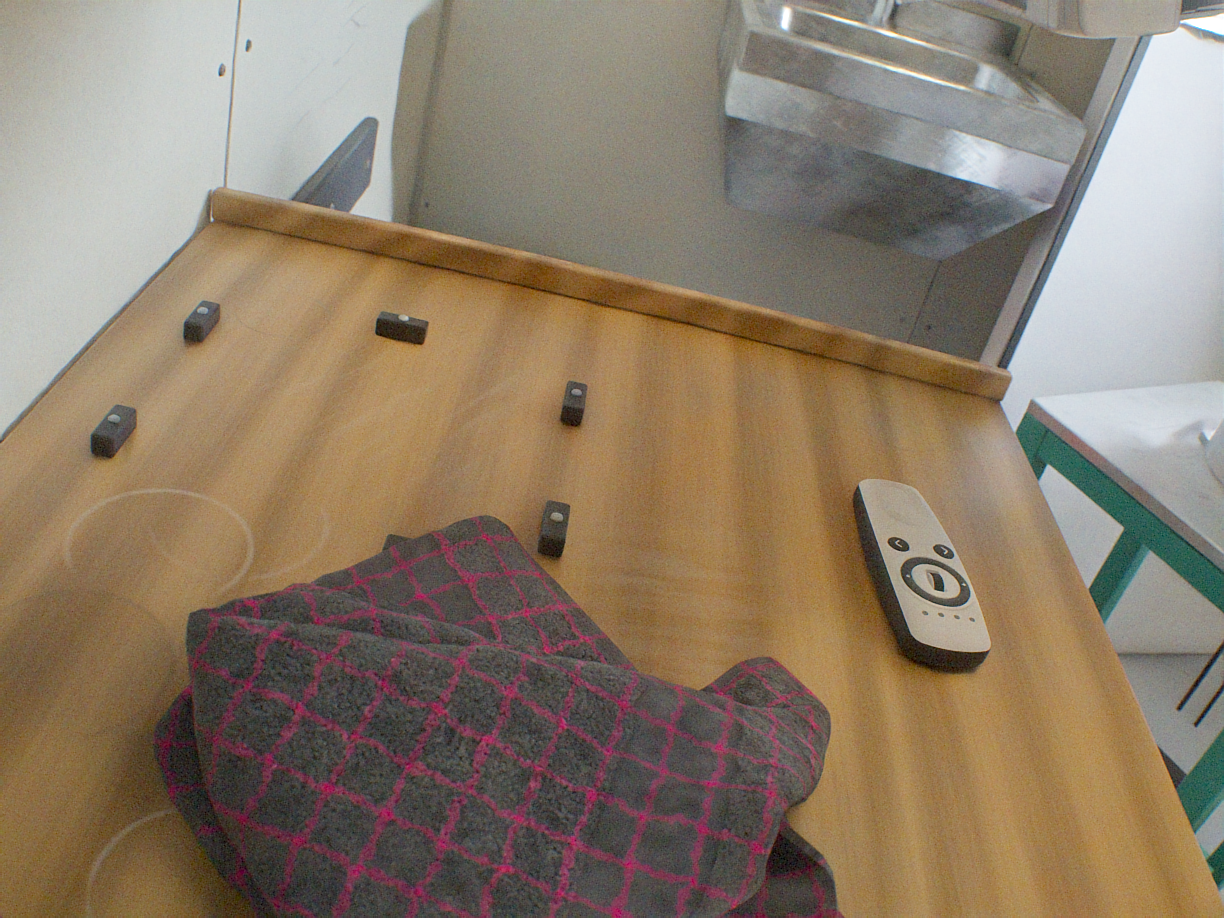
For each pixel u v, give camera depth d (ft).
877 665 1.704
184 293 2.154
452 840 1.119
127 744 1.256
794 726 1.436
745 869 1.184
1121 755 1.652
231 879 1.110
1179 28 4.008
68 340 1.858
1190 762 5.683
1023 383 4.925
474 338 2.266
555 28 5.045
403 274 2.437
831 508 2.047
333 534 1.662
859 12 4.876
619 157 5.384
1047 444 3.612
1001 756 1.592
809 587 1.830
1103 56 4.952
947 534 2.067
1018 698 1.713
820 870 1.226
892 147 4.084
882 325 5.812
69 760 1.215
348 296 2.295
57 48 1.545
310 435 1.857
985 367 2.581
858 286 5.697
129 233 2.022
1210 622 6.308
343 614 1.285
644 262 5.687
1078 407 3.677
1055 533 2.167
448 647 1.256
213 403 1.867
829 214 4.685
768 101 4.016
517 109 5.272
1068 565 2.079
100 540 1.526
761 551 1.883
